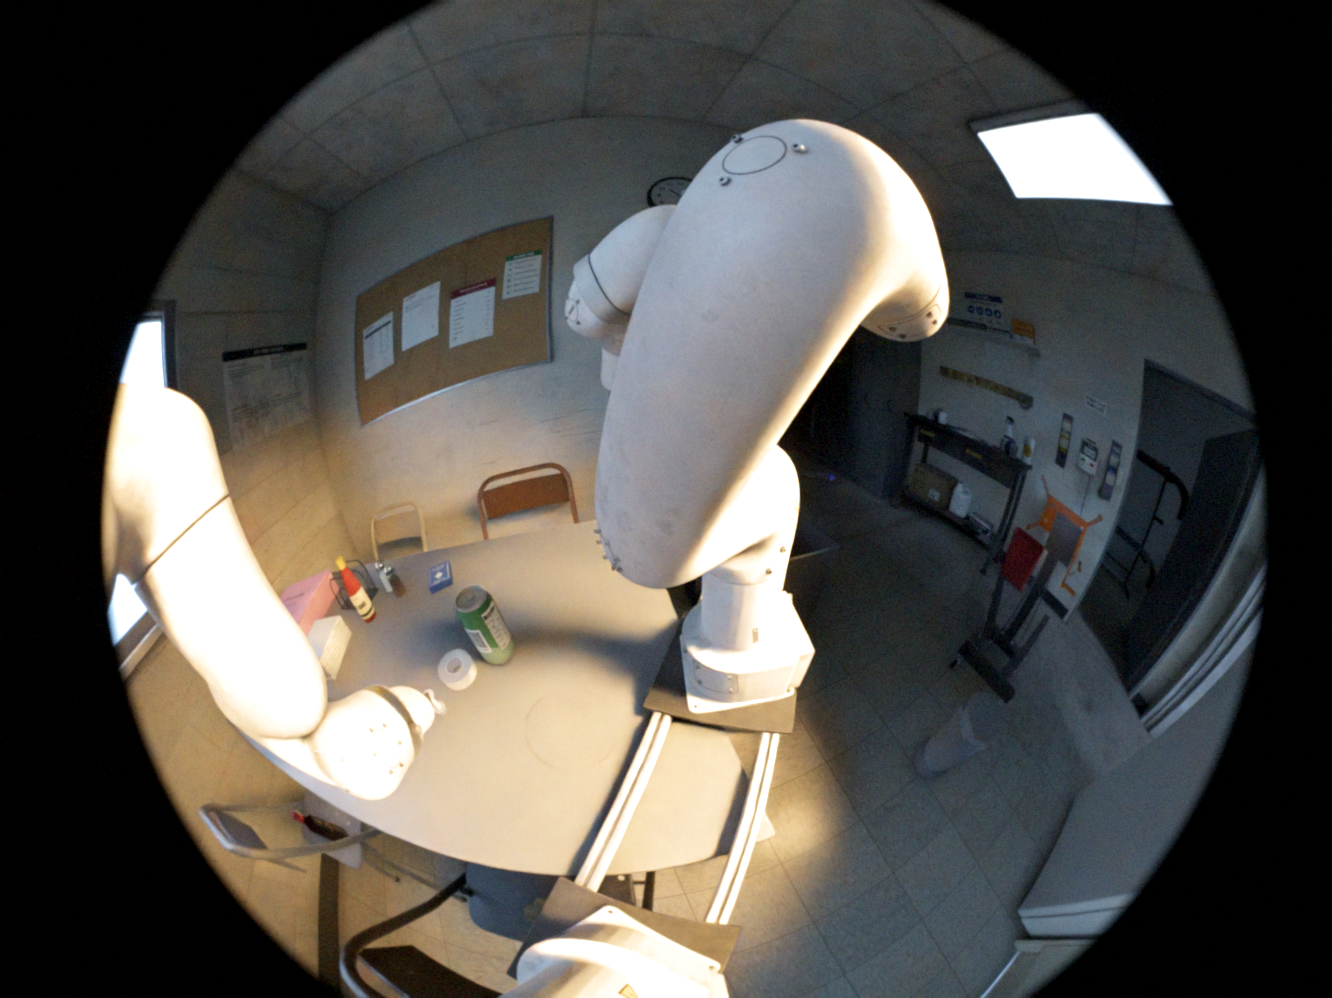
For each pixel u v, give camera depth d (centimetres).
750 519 20.1
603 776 26.0
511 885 16.6
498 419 108.2
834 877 34.1
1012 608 113.1
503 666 38.8
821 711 97.3
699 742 30.6
